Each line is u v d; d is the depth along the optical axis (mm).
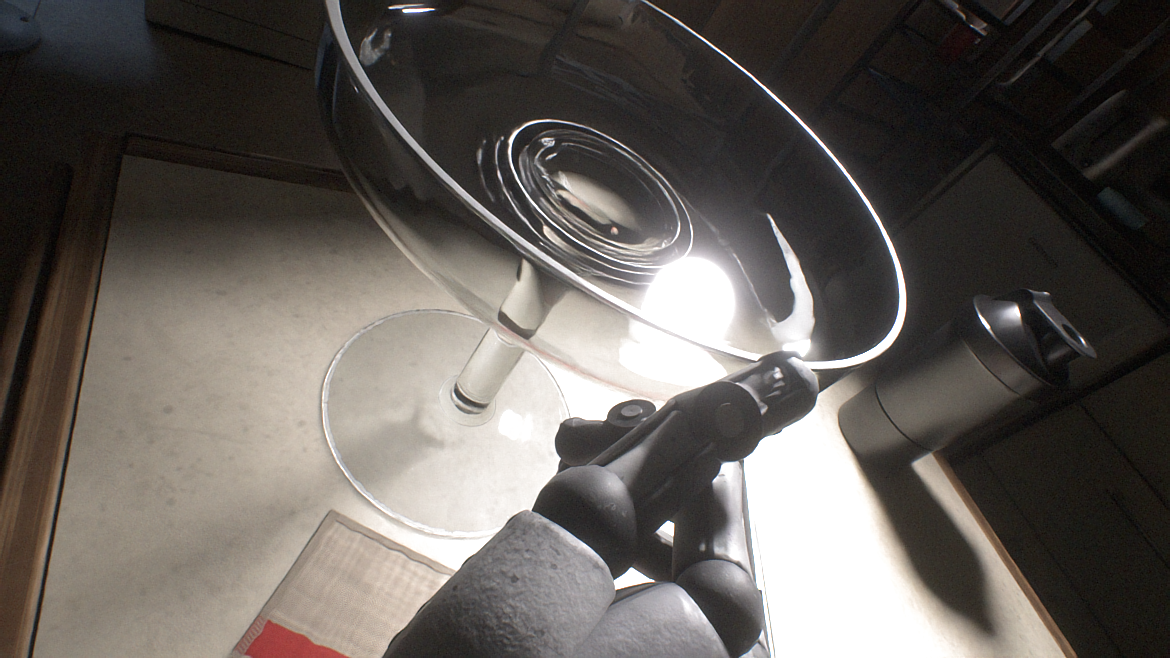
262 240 401
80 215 351
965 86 1549
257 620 271
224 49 1656
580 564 87
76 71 1368
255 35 1665
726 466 120
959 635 487
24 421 277
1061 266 1340
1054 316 476
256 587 279
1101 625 1252
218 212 398
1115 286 1259
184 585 267
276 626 273
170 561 270
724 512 108
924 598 494
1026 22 1943
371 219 461
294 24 1667
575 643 82
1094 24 1470
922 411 522
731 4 3046
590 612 85
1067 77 1603
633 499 96
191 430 308
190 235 377
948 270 1538
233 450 311
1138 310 1226
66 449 279
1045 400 478
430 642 80
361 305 407
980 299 509
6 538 249
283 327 369
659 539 146
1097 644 1250
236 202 410
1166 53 1655
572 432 142
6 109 1224
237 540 287
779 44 2774
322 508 315
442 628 81
